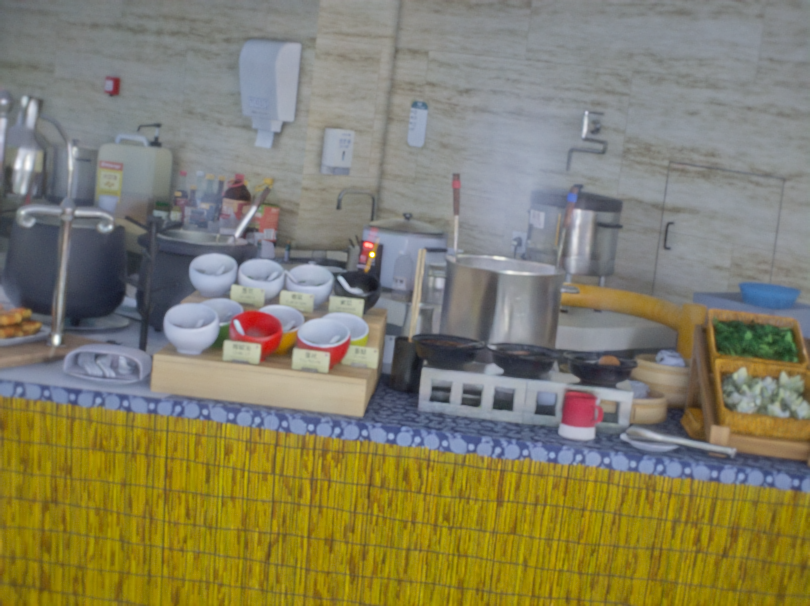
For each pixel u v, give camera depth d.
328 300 5.112
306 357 4.411
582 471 4.322
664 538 4.326
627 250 6.963
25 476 4.388
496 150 7.499
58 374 4.513
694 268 6.716
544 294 4.838
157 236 5.172
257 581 4.389
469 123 7.619
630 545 4.330
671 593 4.336
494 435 4.361
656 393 4.894
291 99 7.748
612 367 4.496
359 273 4.899
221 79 8.182
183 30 8.404
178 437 4.363
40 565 4.402
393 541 4.361
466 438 4.326
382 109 7.986
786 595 4.324
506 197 7.458
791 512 4.312
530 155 7.350
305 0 7.715
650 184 6.872
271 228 7.720
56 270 4.681
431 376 4.542
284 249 7.771
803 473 4.319
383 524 4.357
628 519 4.326
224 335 4.589
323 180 7.829
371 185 8.023
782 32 6.404
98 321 5.363
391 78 7.989
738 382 4.583
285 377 4.404
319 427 4.340
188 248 5.091
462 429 4.391
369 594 4.376
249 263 4.894
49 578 4.404
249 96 7.846
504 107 7.460
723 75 6.604
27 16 9.479
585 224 6.611
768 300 6.029
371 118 7.952
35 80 9.425
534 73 7.328
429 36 7.801
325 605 4.384
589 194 6.693
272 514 4.375
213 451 4.363
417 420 4.437
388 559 4.365
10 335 4.667
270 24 7.902
